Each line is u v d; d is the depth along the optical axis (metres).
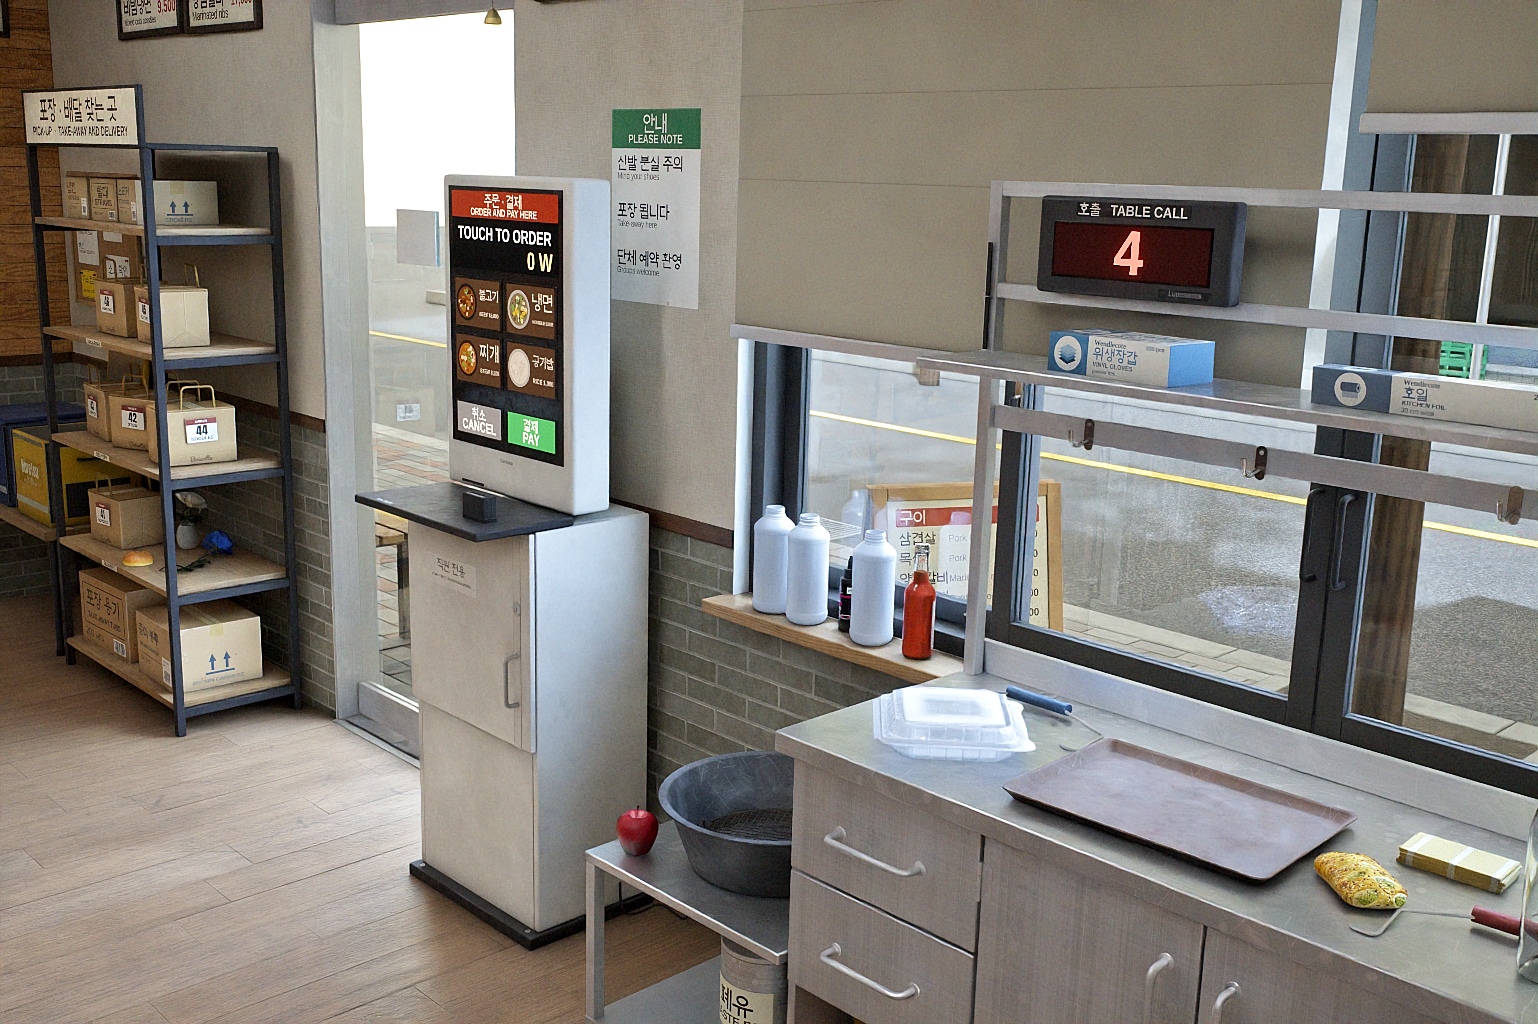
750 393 3.254
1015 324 2.639
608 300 3.230
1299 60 2.216
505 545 3.264
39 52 5.672
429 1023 3.093
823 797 2.353
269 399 4.793
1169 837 2.030
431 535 3.477
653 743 3.602
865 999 2.346
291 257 4.565
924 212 2.751
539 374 3.274
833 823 2.345
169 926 3.452
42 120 4.687
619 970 3.316
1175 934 1.920
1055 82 2.519
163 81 5.038
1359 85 2.258
